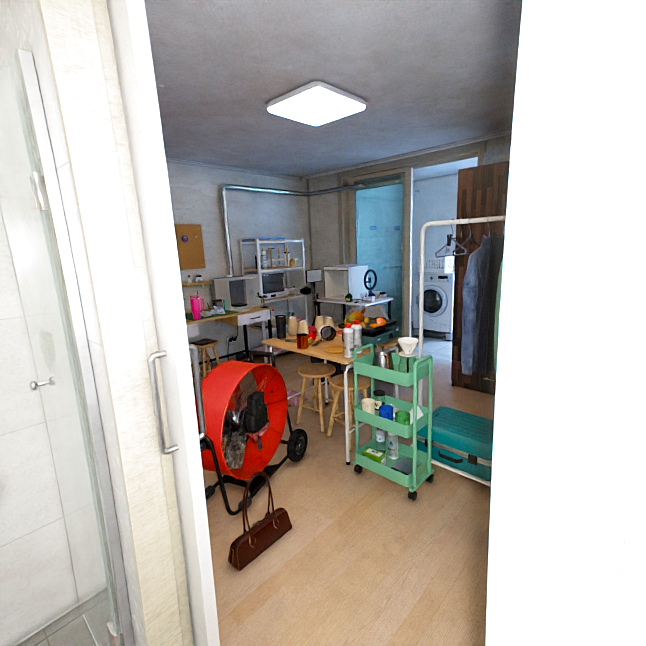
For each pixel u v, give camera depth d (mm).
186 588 1084
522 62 215
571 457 236
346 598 1526
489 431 2177
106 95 802
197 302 3583
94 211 806
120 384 882
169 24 1588
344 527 1894
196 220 4088
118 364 874
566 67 205
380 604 1497
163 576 1021
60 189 866
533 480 254
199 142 3305
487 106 2702
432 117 2877
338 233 5010
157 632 1028
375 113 2729
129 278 870
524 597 274
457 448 2139
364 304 4136
